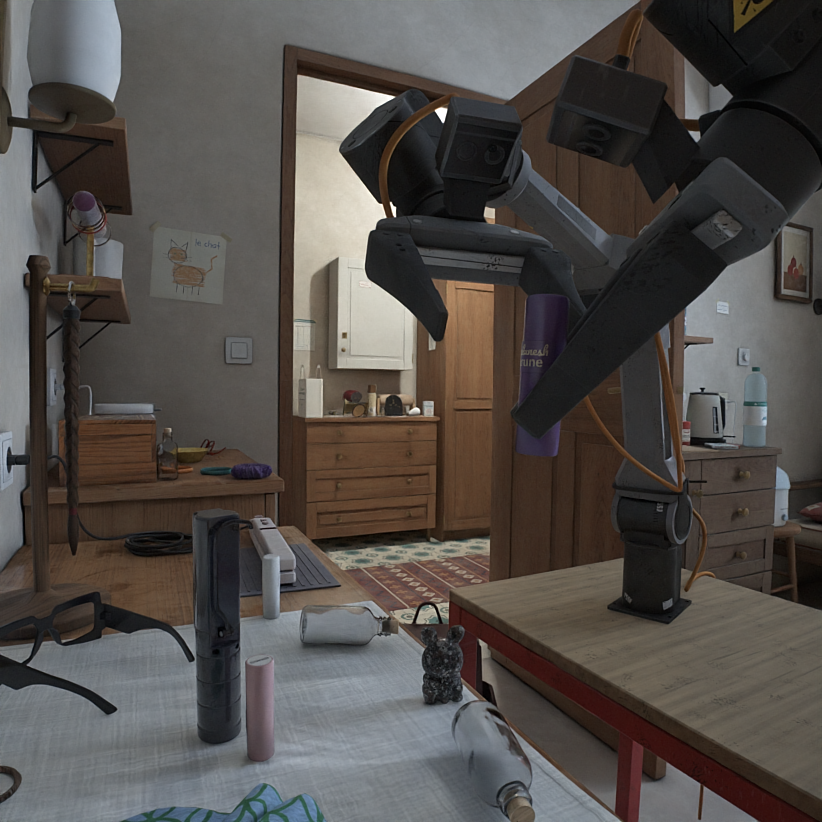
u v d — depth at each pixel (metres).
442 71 2.050
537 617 0.700
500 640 0.697
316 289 3.975
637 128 0.233
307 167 3.918
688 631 0.655
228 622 0.419
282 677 0.526
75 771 0.380
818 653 0.589
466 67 2.090
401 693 0.501
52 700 0.470
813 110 0.217
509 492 2.094
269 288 1.824
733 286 2.730
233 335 1.783
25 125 0.769
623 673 0.556
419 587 3.007
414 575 3.206
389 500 3.789
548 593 0.786
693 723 0.466
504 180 0.470
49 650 0.563
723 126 0.235
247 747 0.402
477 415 4.001
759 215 0.193
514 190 0.484
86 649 0.569
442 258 0.362
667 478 0.683
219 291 1.760
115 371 1.648
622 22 1.564
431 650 0.484
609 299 0.232
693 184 0.217
